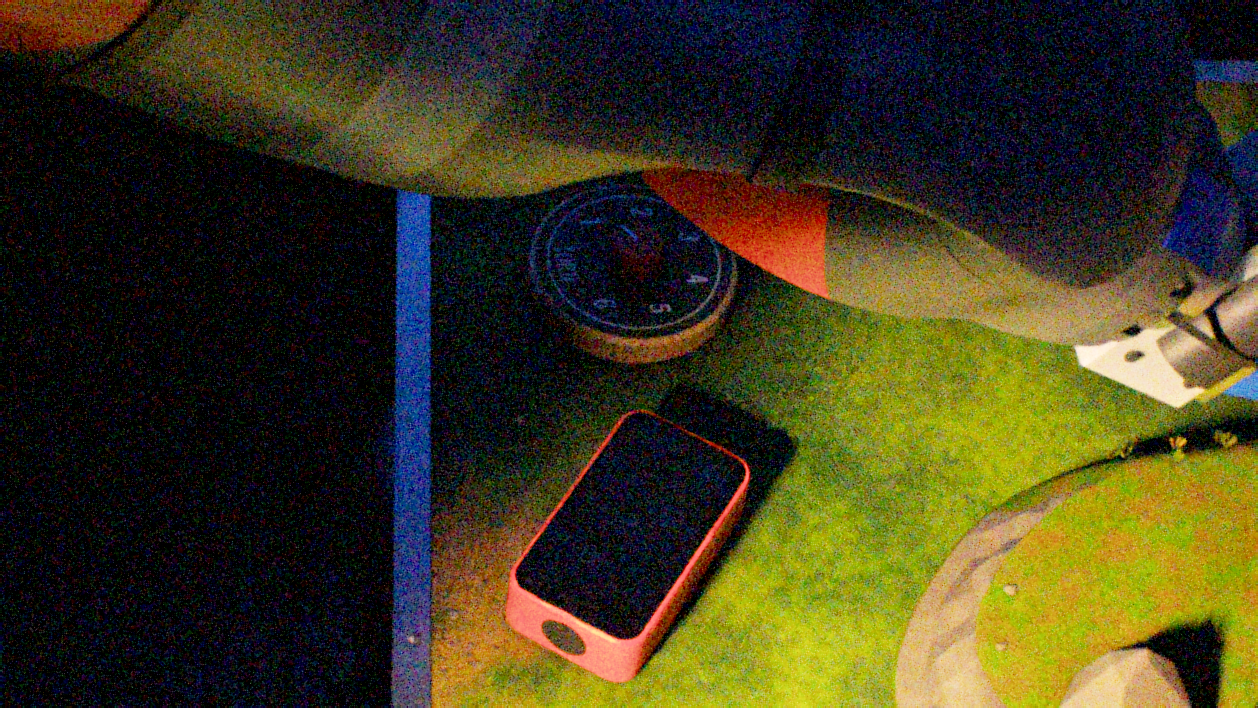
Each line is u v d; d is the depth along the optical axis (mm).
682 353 1161
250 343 2270
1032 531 1067
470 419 1130
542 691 1046
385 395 2249
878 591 1093
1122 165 701
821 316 1187
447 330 1160
